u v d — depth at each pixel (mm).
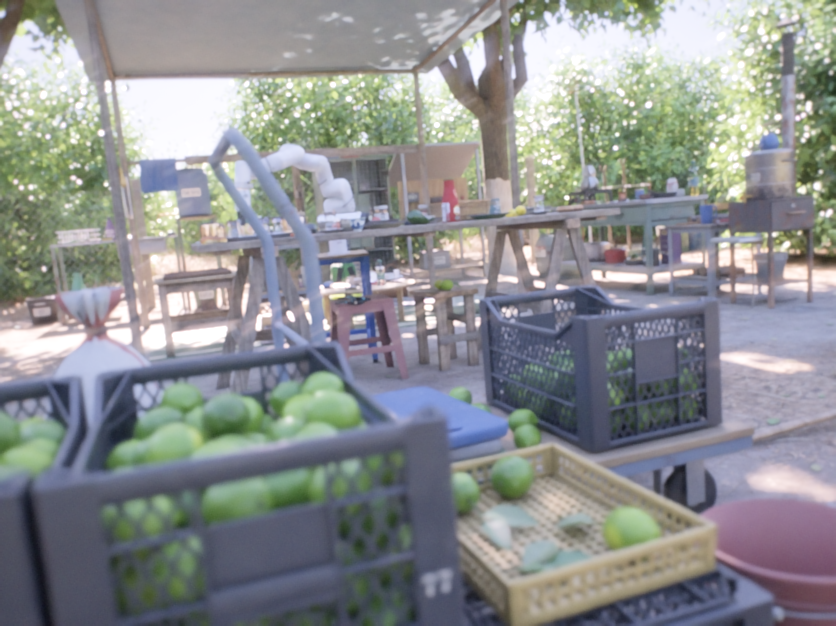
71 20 4718
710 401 1643
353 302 3414
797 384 2820
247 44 5396
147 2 4566
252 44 5406
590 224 6402
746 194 4781
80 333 6374
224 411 916
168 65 5958
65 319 7168
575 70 13047
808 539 1198
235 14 4868
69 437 885
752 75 7741
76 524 584
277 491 743
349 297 3626
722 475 1980
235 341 3628
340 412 870
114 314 7779
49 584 584
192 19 4865
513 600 817
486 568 868
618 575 868
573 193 6889
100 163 11474
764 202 4590
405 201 8079
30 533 589
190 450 793
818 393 2678
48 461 799
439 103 19854
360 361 4060
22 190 9174
